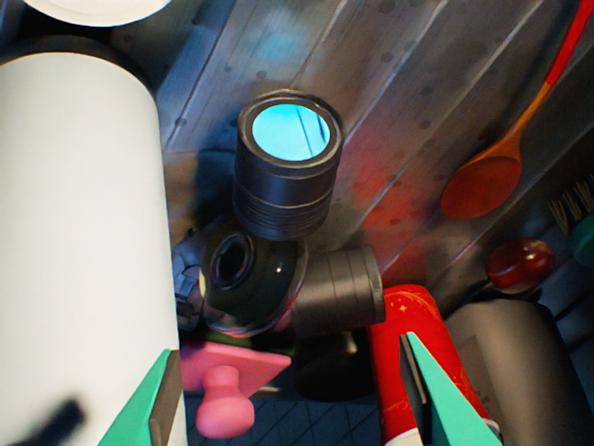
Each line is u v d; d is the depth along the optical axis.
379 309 0.466
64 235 0.259
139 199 0.288
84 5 0.271
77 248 0.257
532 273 0.494
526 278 0.496
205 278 0.429
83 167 0.279
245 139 0.357
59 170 0.275
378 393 0.515
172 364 0.173
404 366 0.173
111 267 0.259
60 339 0.236
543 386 0.541
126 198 0.282
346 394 0.629
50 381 0.227
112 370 0.236
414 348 0.172
